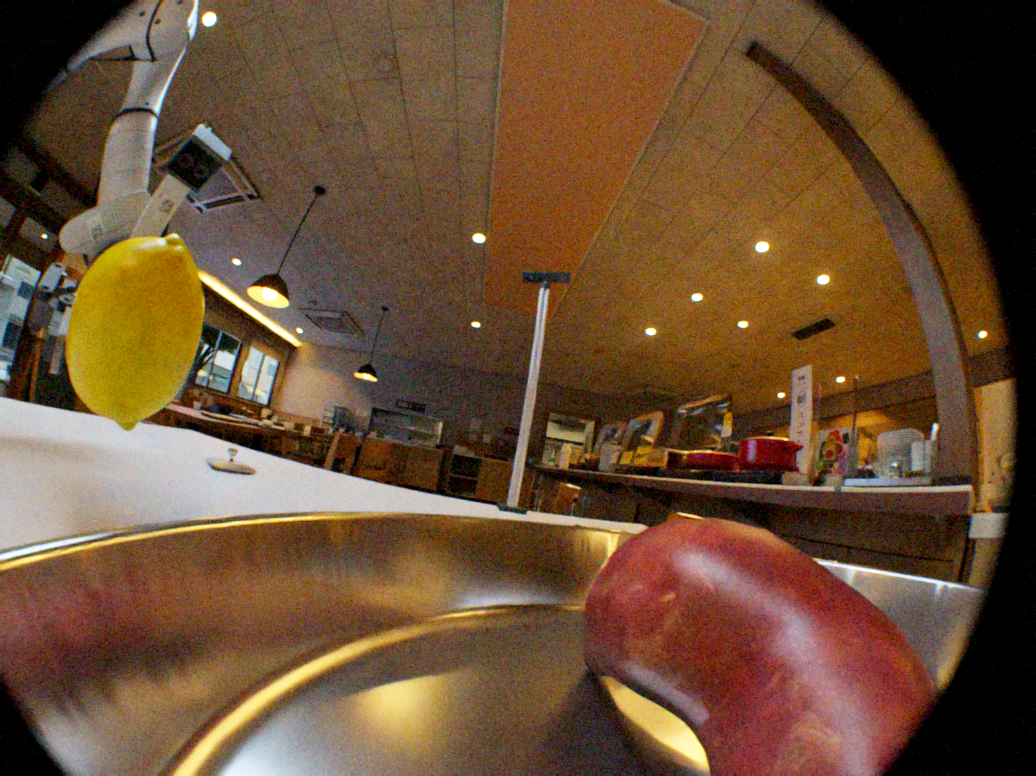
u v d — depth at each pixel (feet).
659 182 4.371
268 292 5.537
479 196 6.070
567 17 1.689
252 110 3.238
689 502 3.240
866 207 1.781
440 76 3.094
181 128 2.933
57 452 0.416
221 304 12.796
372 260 9.393
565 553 0.612
